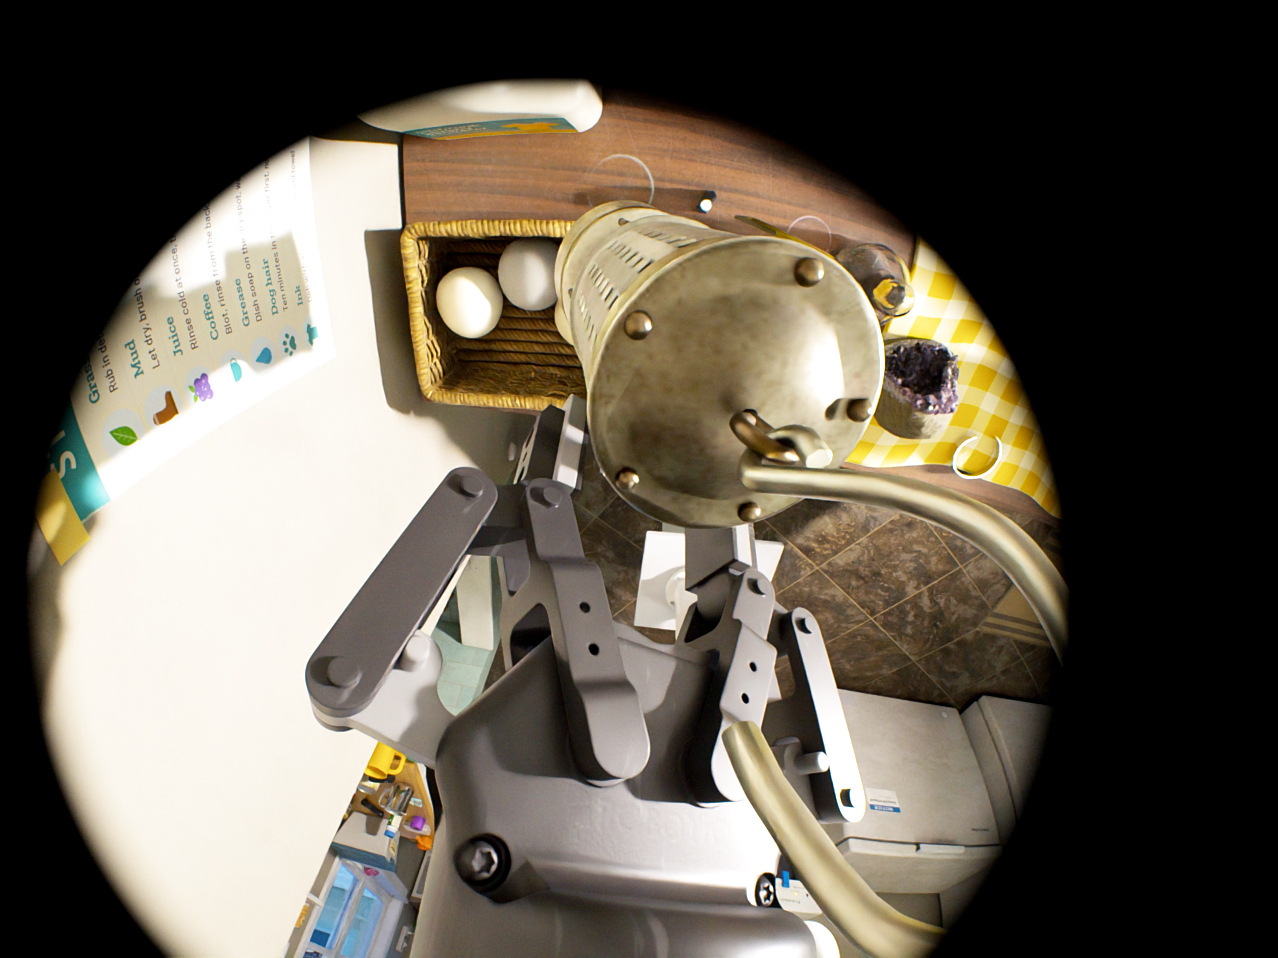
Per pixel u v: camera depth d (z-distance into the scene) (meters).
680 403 0.099
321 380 0.373
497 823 0.074
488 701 0.084
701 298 0.088
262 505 0.334
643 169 0.364
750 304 0.087
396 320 0.473
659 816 0.086
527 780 0.079
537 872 0.071
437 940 0.064
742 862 0.089
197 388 0.250
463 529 0.093
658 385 0.099
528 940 0.056
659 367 0.096
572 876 0.073
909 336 0.407
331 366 0.382
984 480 0.486
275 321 0.301
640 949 0.053
